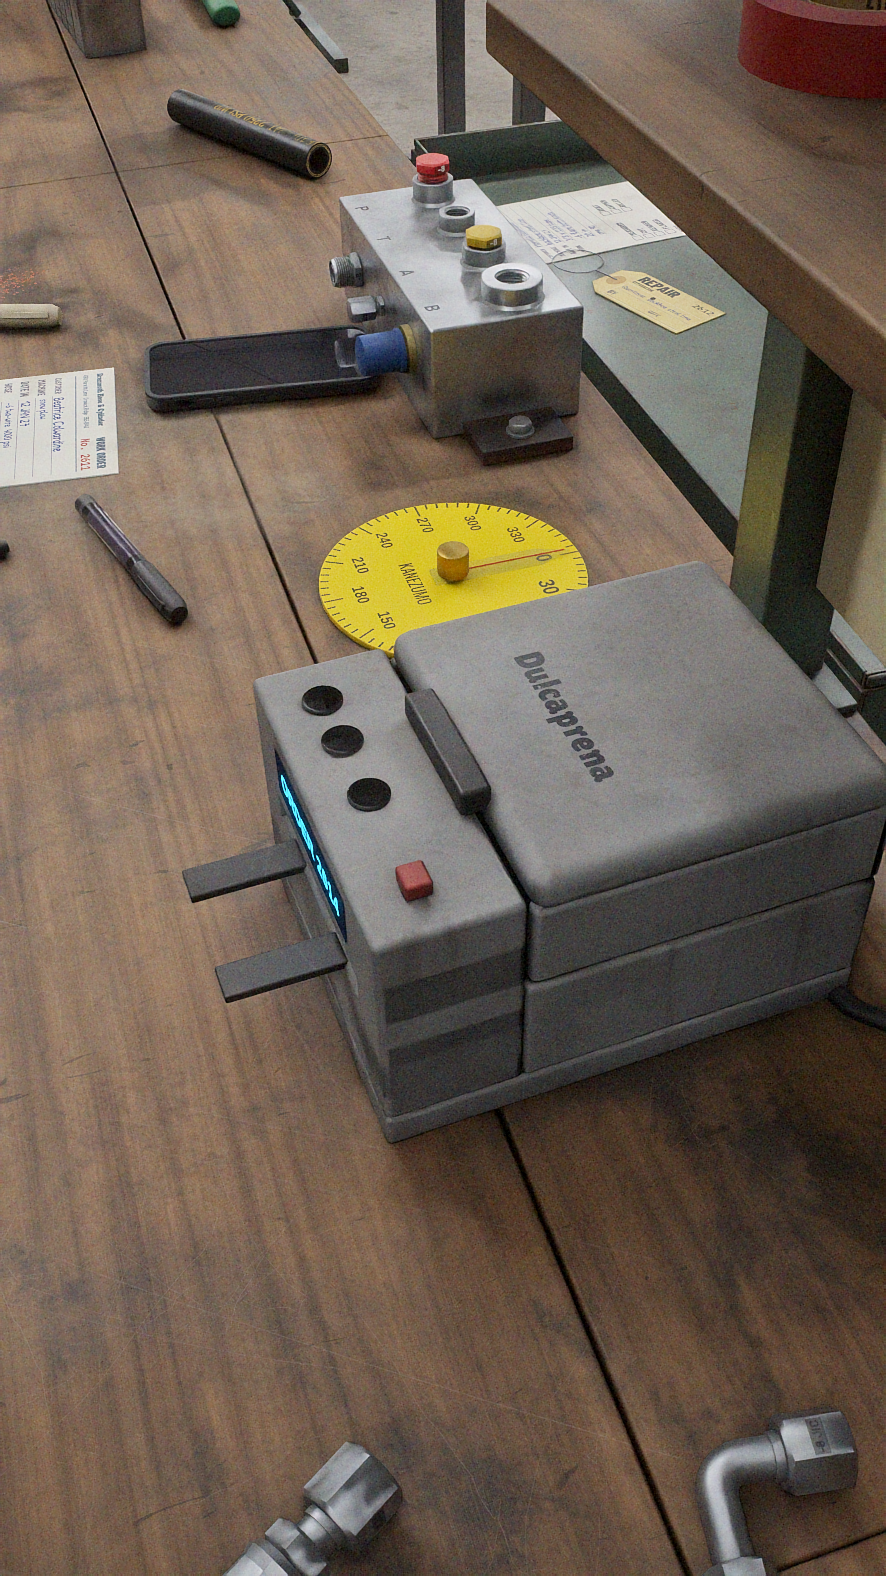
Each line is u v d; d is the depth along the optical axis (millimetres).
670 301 1283
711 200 359
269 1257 521
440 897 486
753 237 343
